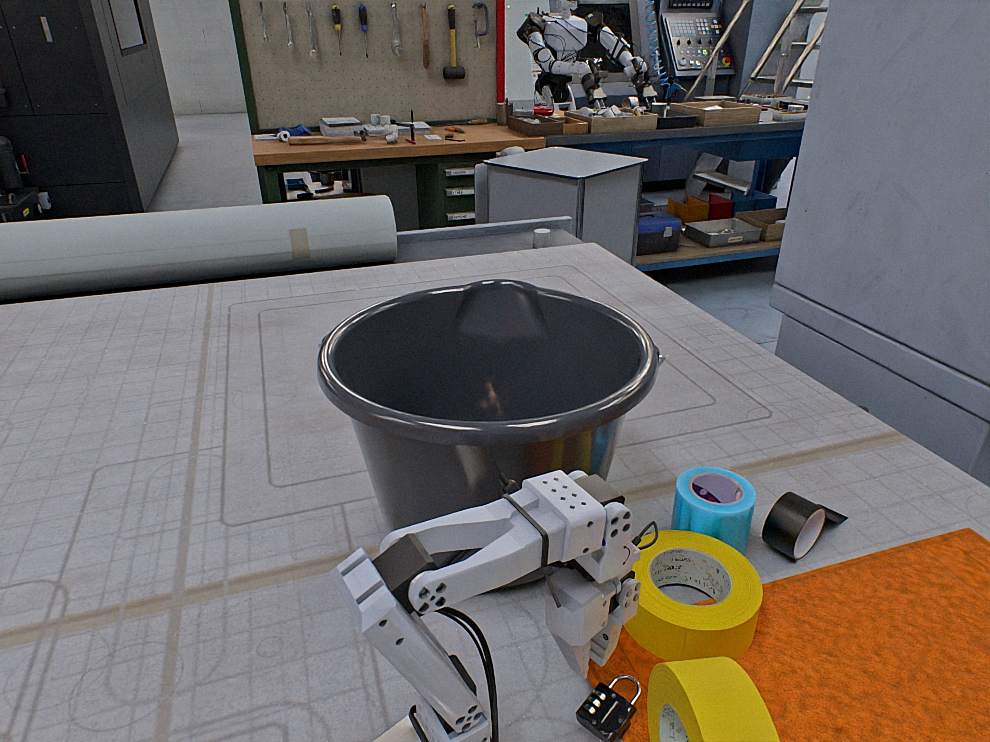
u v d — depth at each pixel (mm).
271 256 1661
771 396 1092
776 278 1601
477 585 392
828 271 1448
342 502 858
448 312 850
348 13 3140
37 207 4585
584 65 3858
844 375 1449
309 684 624
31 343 1286
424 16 3196
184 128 9448
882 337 1345
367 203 1727
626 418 1034
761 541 791
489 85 3477
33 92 4538
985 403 1165
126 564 764
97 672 639
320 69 3202
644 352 682
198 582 738
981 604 701
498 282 869
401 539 400
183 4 10211
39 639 674
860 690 612
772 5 5255
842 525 815
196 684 626
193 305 1454
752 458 939
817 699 604
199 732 584
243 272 1680
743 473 908
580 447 622
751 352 1236
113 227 1557
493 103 3522
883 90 1261
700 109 3351
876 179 1302
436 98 3422
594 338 802
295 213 1669
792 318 1578
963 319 1179
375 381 795
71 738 581
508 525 429
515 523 423
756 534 801
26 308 1442
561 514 421
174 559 770
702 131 3346
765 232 3863
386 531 809
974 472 1213
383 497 697
